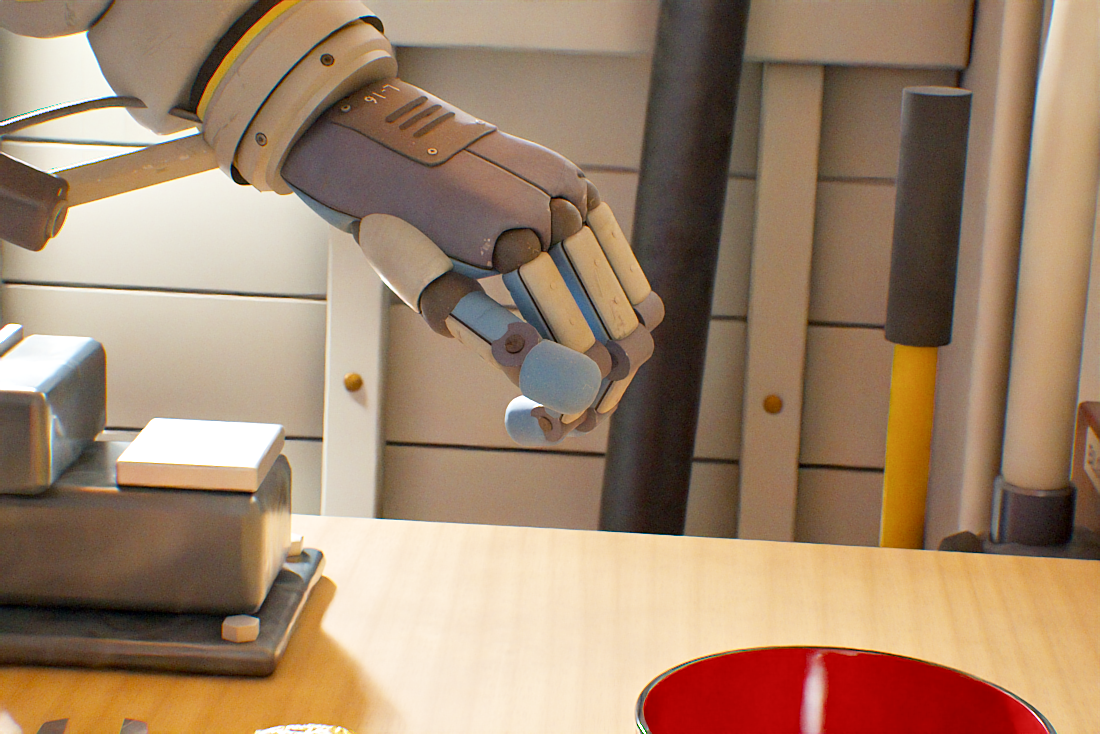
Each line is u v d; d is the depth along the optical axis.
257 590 0.879
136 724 0.798
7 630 0.865
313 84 0.676
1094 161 1.124
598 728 0.827
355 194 0.671
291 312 2.100
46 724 0.795
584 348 0.657
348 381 2.054
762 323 2.027
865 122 2.033
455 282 0.657
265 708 0.833
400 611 0.934
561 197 0.668
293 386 2.111
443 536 1.028
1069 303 1.138
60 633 0.863
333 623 0.918
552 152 0.681
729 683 0.707
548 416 0.672
